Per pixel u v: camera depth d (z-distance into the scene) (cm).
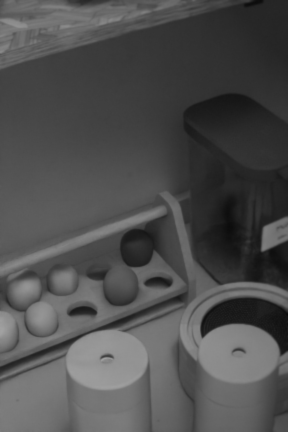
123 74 127.7
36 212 134.5
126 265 132.2
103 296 127.8
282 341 114.4
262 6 130.8
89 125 130.1
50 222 136.6
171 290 127.5
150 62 128.4
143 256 130.7
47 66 122.1
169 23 126.1
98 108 129.1
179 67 130.9
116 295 124.9
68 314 131.1
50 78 123.3
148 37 126.0
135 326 129.5
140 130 134.2
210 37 130.2
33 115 125.4
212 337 99.7
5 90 121.6
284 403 113.4
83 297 128.0
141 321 128.9
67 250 122.1
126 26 94.2
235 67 135.0
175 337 127.2
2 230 133.8
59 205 135.6
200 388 98.9
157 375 122.3
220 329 100.5
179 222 125.1
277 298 119.7
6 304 128.3
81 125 129.5
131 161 136.6
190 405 117.8
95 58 124.5
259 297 120.5
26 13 96.3
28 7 97.4
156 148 137.2
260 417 98.3
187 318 118.6
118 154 134.9
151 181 140.2
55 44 92.1
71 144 130.6
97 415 98.2
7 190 130.4
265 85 139.2
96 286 129.5
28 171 130.1
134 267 131.7
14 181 130.1
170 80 131.5
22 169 129.5
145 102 131.8
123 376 96.7
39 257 120.9
